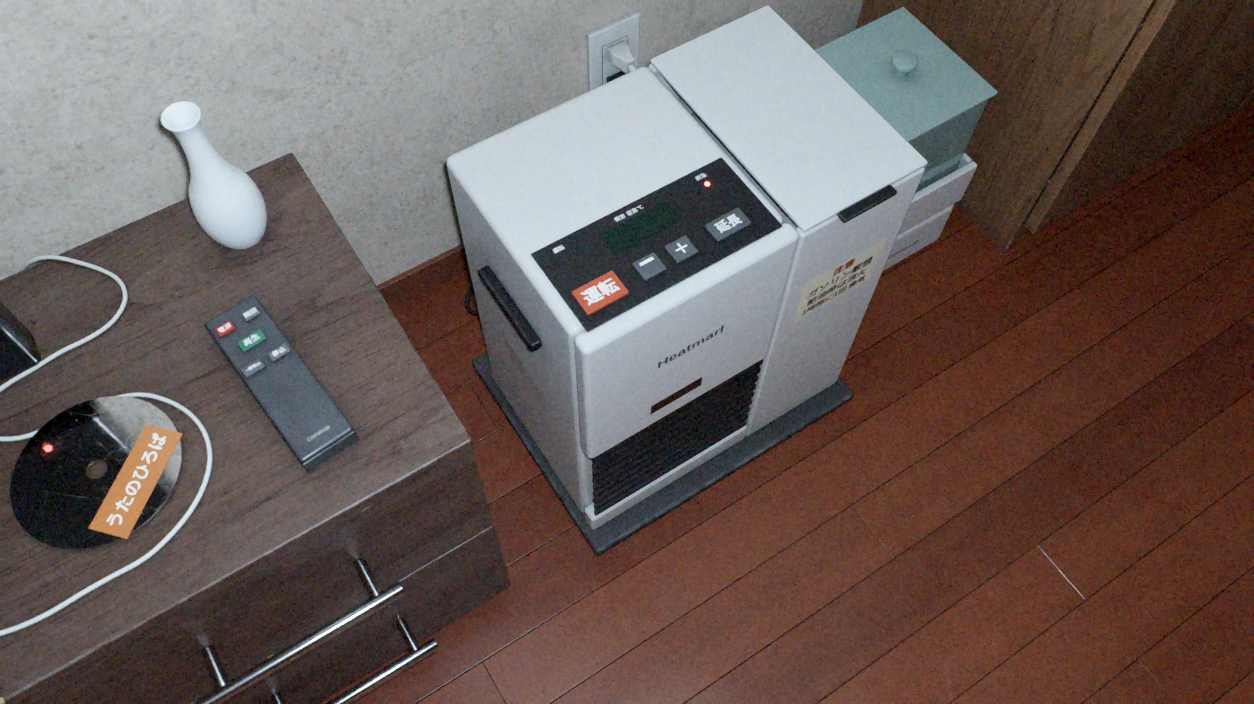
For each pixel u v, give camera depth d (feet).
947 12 4.085
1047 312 4.337
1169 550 3.811
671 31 3.990
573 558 3.760
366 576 2.610
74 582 2.263
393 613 3.082
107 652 2.228
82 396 2.496
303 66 3.111
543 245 2.747
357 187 3.654
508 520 3.830
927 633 3.641
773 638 3.623
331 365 2.551
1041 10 3.671
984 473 3.957
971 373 4.181
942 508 3.881
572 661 3.572
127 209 3.146
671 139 2.943
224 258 2.709
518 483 3.906
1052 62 3.742
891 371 4.180
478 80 3.588
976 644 3.624
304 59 3.093
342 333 2.598
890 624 3.655
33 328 2.591
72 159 2.900
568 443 3.338
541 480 3.914
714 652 3.595
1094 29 3.512
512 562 3.749
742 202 2.823
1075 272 4.444
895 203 2.991
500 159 2.896
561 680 3.539
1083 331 4.292
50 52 2.621
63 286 2.657
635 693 3.520
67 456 2.401
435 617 3.332
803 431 4.036
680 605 3.678
